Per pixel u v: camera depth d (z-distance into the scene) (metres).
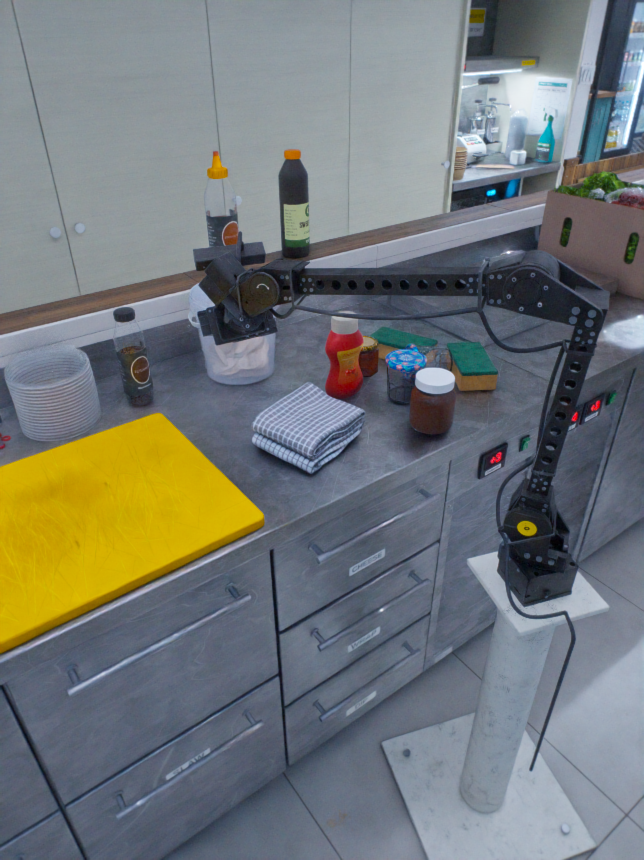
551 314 0.810
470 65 3.110
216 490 1.034
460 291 0.870
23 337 1.247
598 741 1.611
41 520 0.976
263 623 1.110
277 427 1.107
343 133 2.567
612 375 1.447
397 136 2.735
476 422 1.235
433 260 1.869
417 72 2.648
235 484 1.079
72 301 1.374
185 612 0.976
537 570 1.036
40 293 2.141
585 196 1.845
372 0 2.383
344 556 1.167
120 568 0.888
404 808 1.480
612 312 1.688
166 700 1.045
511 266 0.814
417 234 1.776
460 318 1.546
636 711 1.679
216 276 1.008
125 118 2.054
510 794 1.491
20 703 0.860
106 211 2.149
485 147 3.490
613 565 2.128
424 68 2.660
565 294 0.790
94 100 1.977
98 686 0.935
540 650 1.131
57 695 0.894
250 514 0.982
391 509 1.190
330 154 2.575
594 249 1.822
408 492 1.199
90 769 1.009
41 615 0.819
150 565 0.892
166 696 1.040
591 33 3.163
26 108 1.879
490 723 1.279
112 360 1.399
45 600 0.840
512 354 1.484
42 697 0.879
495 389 1.345
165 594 0.902
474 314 1.559
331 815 1.469
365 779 1.538
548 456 0.981
